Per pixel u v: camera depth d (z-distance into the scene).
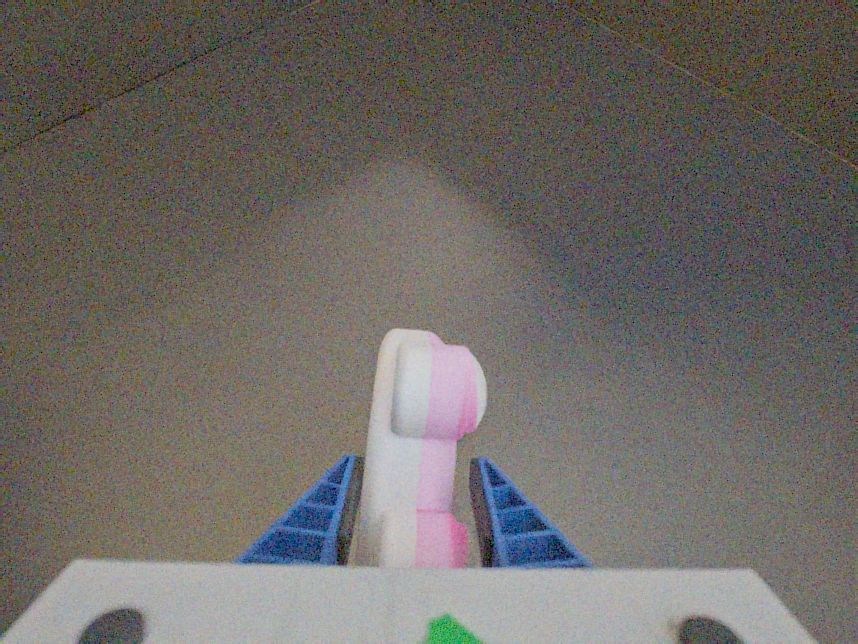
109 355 0.390
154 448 0.355
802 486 0.348
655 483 0.348
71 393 0.374
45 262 0.432
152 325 0.403
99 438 0.358
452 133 0.516
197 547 0.324
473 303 0.417
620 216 0.465
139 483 0.343
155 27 0.521
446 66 0.570
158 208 0.463
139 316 0.407
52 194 0.470
